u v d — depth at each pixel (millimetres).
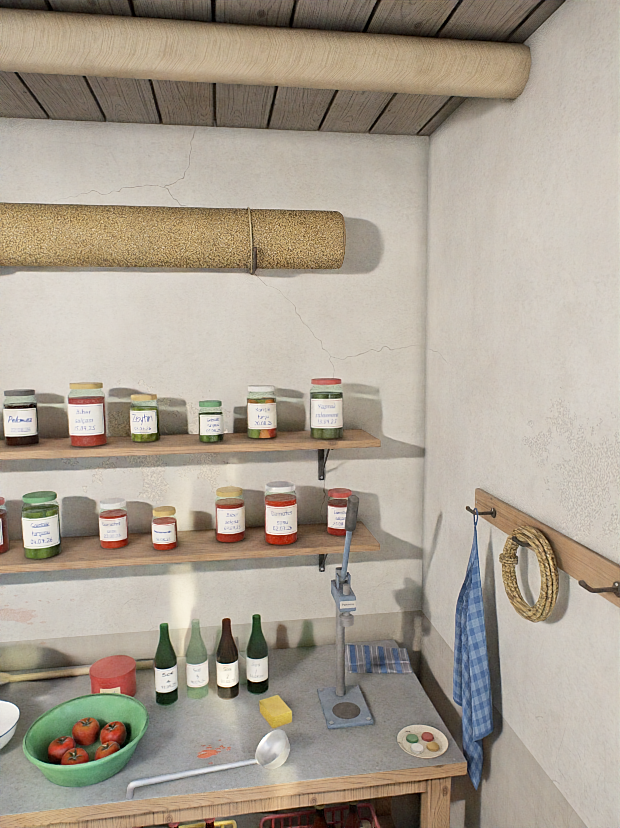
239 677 1867
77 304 1849
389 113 1751
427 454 2039
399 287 1993
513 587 1333
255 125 1838
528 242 1344
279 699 1721
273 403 1823
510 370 1443
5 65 1200
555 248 1238
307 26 1267
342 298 1969
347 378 2004
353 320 1983
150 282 1874
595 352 1116
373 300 1985
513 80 1326
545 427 1295
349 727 1648
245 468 1989
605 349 1087
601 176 1085
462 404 1734
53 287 1833
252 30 1228
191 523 1984
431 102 1673
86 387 1683
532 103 1312
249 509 2007
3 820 1350
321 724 1662
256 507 2010
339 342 1985
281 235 1732
